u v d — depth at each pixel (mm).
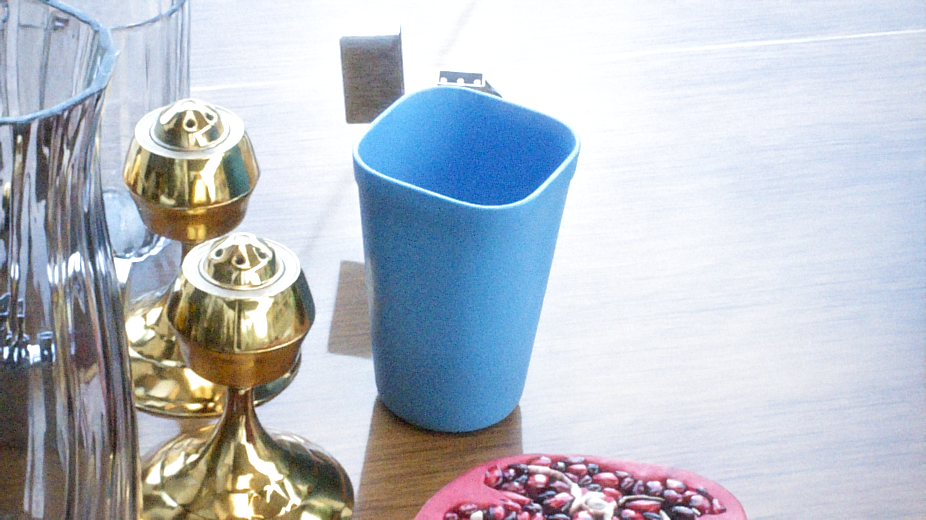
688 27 1218
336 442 847
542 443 853
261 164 984
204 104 831
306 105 1022
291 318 766
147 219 838
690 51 1077
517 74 1053
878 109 1047
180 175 821
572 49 1194
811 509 834
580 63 1063
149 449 835
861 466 854
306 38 1187
